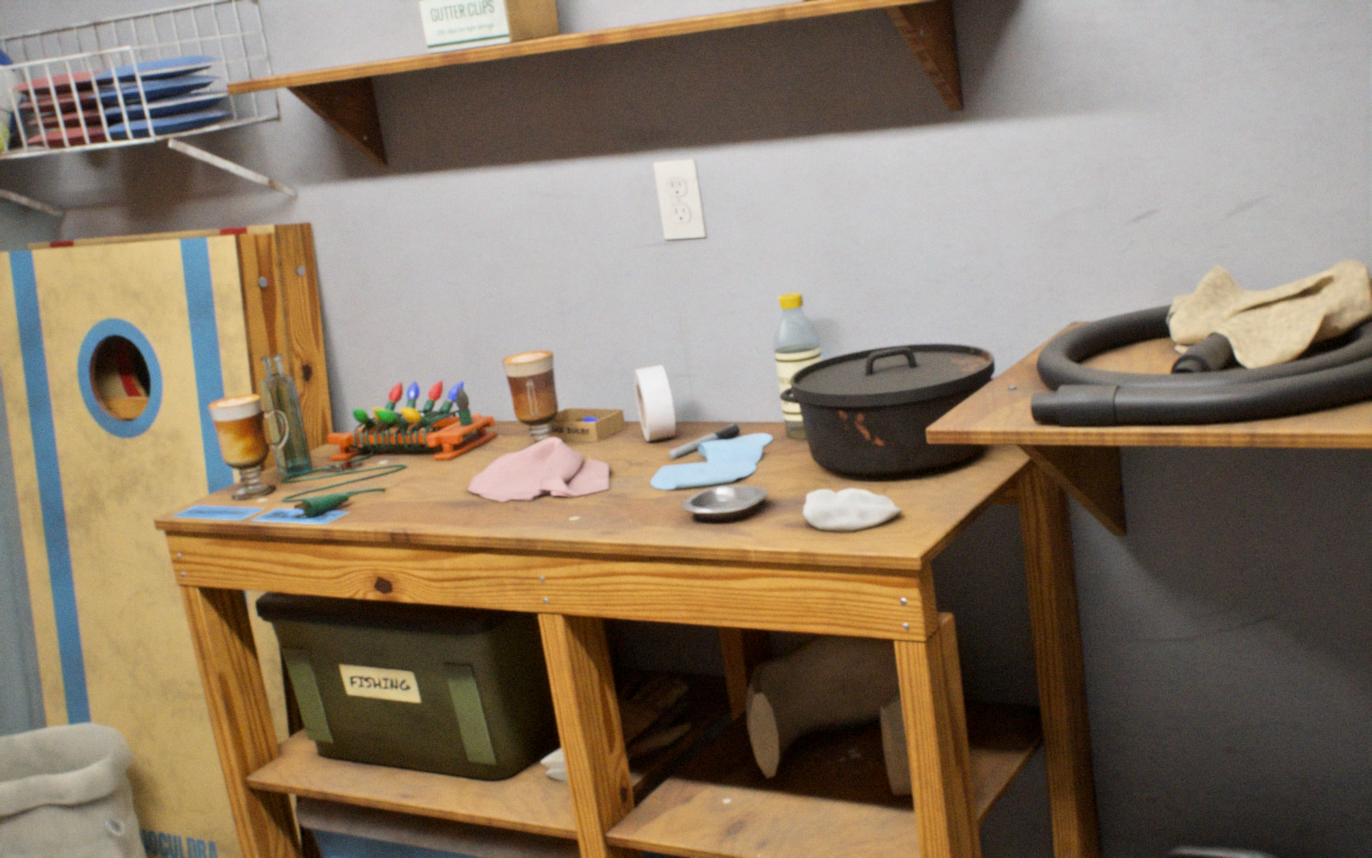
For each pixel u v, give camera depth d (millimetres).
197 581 2488
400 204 2755
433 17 2432
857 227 2359
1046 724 2330
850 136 2325
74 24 3003
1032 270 2249
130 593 2973
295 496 2491
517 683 2429
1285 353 1858
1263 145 2056
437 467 2539
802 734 2412
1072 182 2188
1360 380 1679
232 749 2561
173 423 2852
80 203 3135
